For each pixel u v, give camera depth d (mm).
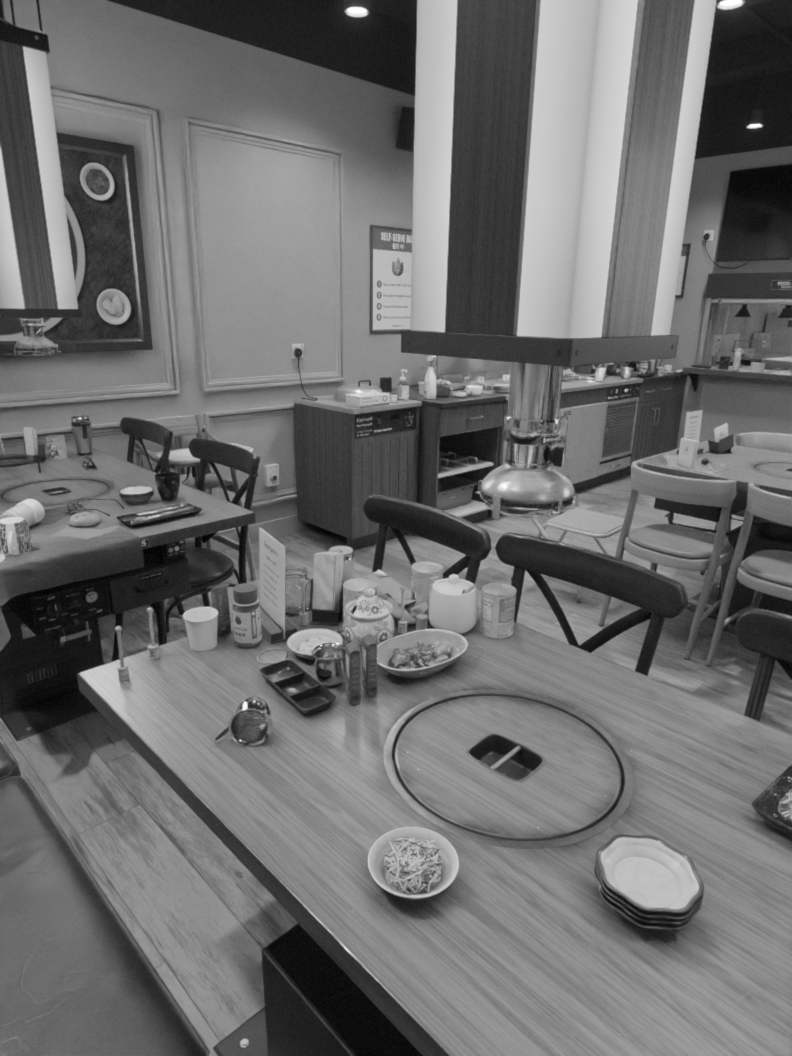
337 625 1537
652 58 701
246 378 3942
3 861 1226
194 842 1891
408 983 730
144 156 3272
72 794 2066
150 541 2116
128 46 3110
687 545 2963
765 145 5535
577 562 1583
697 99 798
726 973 747
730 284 5872
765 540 3135
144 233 3357
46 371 3199
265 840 921
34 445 3009
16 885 1176
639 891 812
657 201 775
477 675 1343
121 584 2140
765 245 5610
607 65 665
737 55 4904
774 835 946
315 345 4230
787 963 760
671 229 829
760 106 5503
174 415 3695
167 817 1980
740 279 5808
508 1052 664
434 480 4260
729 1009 709
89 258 3146
